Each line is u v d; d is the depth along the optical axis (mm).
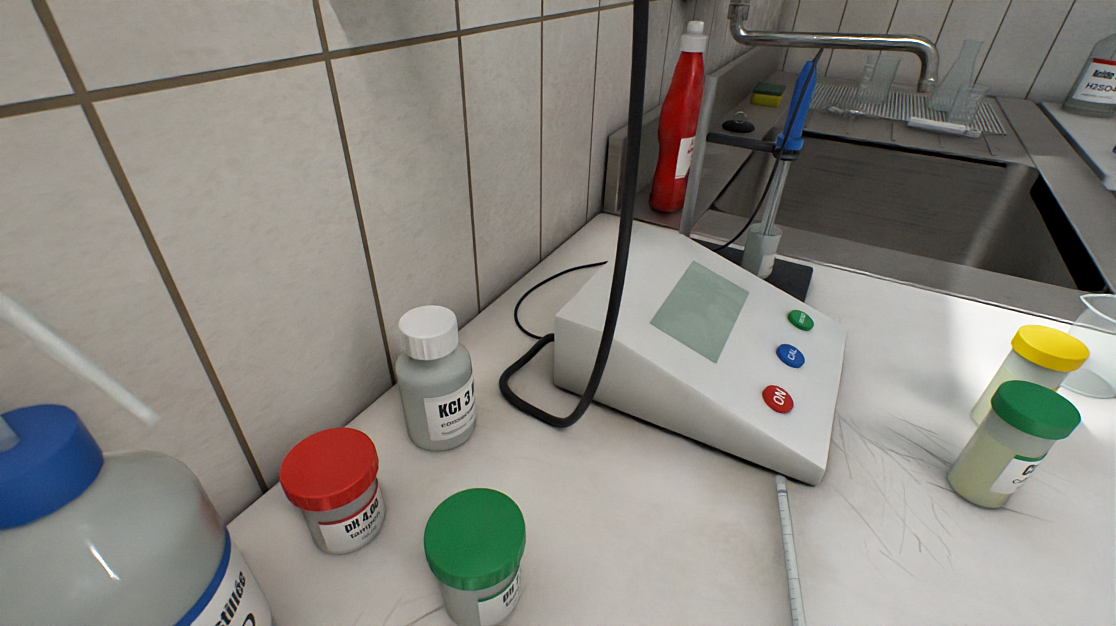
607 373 389
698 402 362
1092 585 308
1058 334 373
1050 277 742
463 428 369
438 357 334
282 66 277
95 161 219
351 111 323
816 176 1110
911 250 1094
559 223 628
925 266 619
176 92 238
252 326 306
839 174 1088
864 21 1446
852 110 1144
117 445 260
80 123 212
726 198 855
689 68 634
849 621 288
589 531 328
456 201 441
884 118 1127
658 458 376
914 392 440
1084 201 799
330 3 290
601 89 622
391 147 360
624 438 390
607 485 356
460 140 422
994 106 1307
